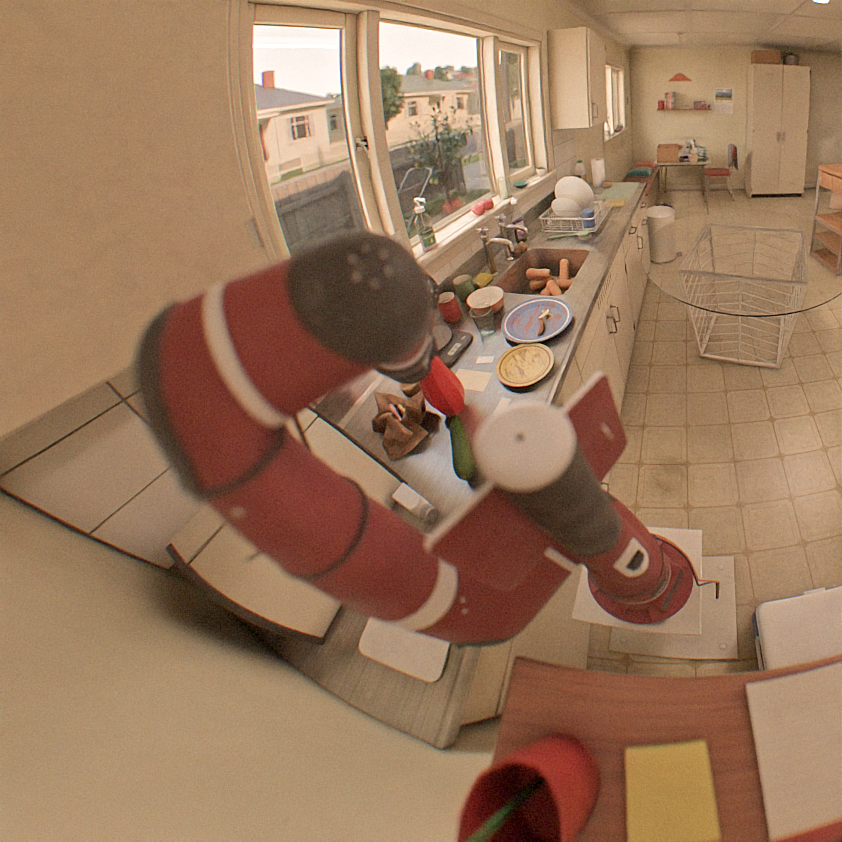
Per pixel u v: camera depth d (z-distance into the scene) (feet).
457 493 1.195
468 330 2.862
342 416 1.238
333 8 1.535
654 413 4.924
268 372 0.180
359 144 2.166
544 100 6.398
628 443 4.269
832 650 0.886
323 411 1.067
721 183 18.255
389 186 2.523
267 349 0.194
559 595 1.214
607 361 4.250
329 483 0.226
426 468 1.270
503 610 0.363
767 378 5.788
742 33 12.666
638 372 5.868
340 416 1.217
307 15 1.273
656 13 9.266
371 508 0.291
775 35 12.839
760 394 5.399
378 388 1.742
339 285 0.375
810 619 1.247
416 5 2.500
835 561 2.320
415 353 0.681
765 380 5.739
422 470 1.238
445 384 1.758
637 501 3.287
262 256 0.631
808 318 7.604
